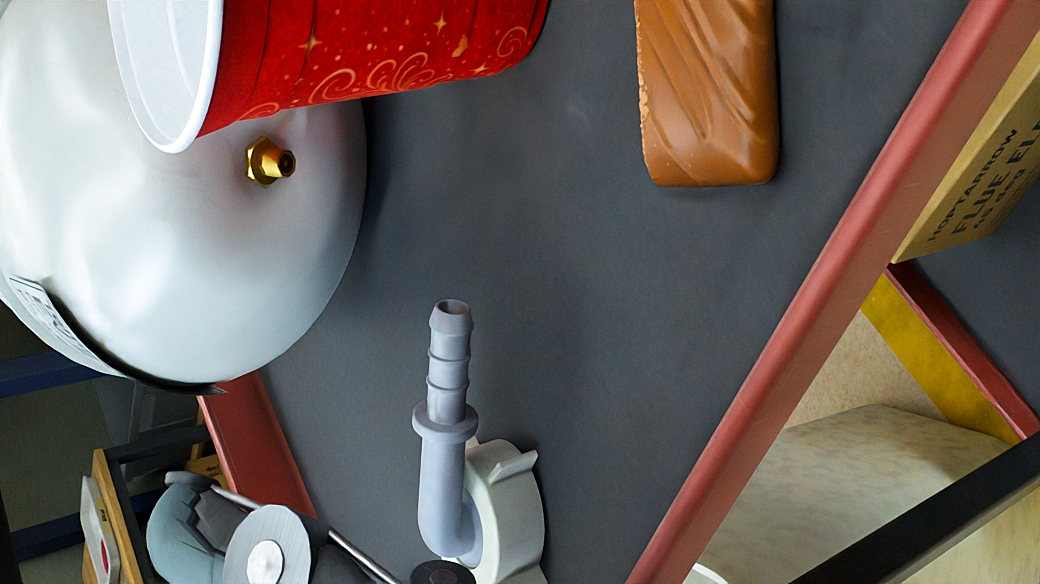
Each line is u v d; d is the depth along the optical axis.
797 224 0.224
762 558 0.703
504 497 0.303
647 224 0.262
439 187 0.341
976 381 0.788
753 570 0.687
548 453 0.308
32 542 2.216
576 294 0.289
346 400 0.417
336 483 0.434
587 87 0.275
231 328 0.322
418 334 0.364
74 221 0.291
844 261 0.182
